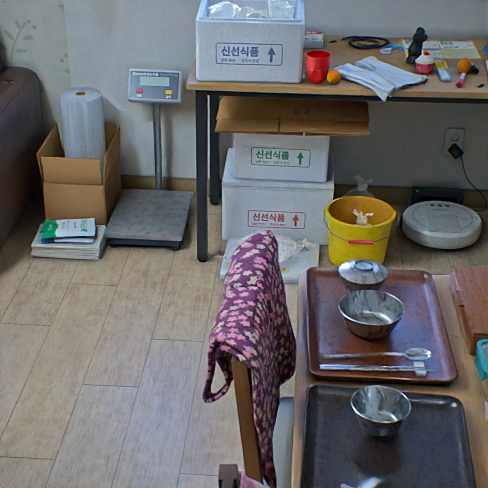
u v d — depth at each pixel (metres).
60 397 3.000
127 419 2.910
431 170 4.108
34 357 3.182
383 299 2.056
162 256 3.776
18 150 3.720
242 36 3.281
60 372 3.112
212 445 2.811
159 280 3.616
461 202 4.065
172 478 2.692
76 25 3.917
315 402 1.815
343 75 3.386
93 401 2.984
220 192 4.227
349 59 3.585
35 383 3.061
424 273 2.214
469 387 1.879
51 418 2.913
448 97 3.302
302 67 3.504
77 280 3.610
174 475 2.702
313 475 1.646
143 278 3.628
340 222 3.592
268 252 2.027
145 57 3.959
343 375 1.865
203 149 3.498
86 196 3.864
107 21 3.899
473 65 3.468
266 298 1.905
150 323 3.363
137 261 3.739
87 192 3.855
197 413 2.937
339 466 1.668
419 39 3.499
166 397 3.003
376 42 3.738
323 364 1.924
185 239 3.899
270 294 1.943
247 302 1.837
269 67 3.329
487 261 3.768
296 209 3.795
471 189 4.134
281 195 3.769
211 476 2.700
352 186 4.168
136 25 3.897
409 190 4.152
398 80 3.319
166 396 3.008
